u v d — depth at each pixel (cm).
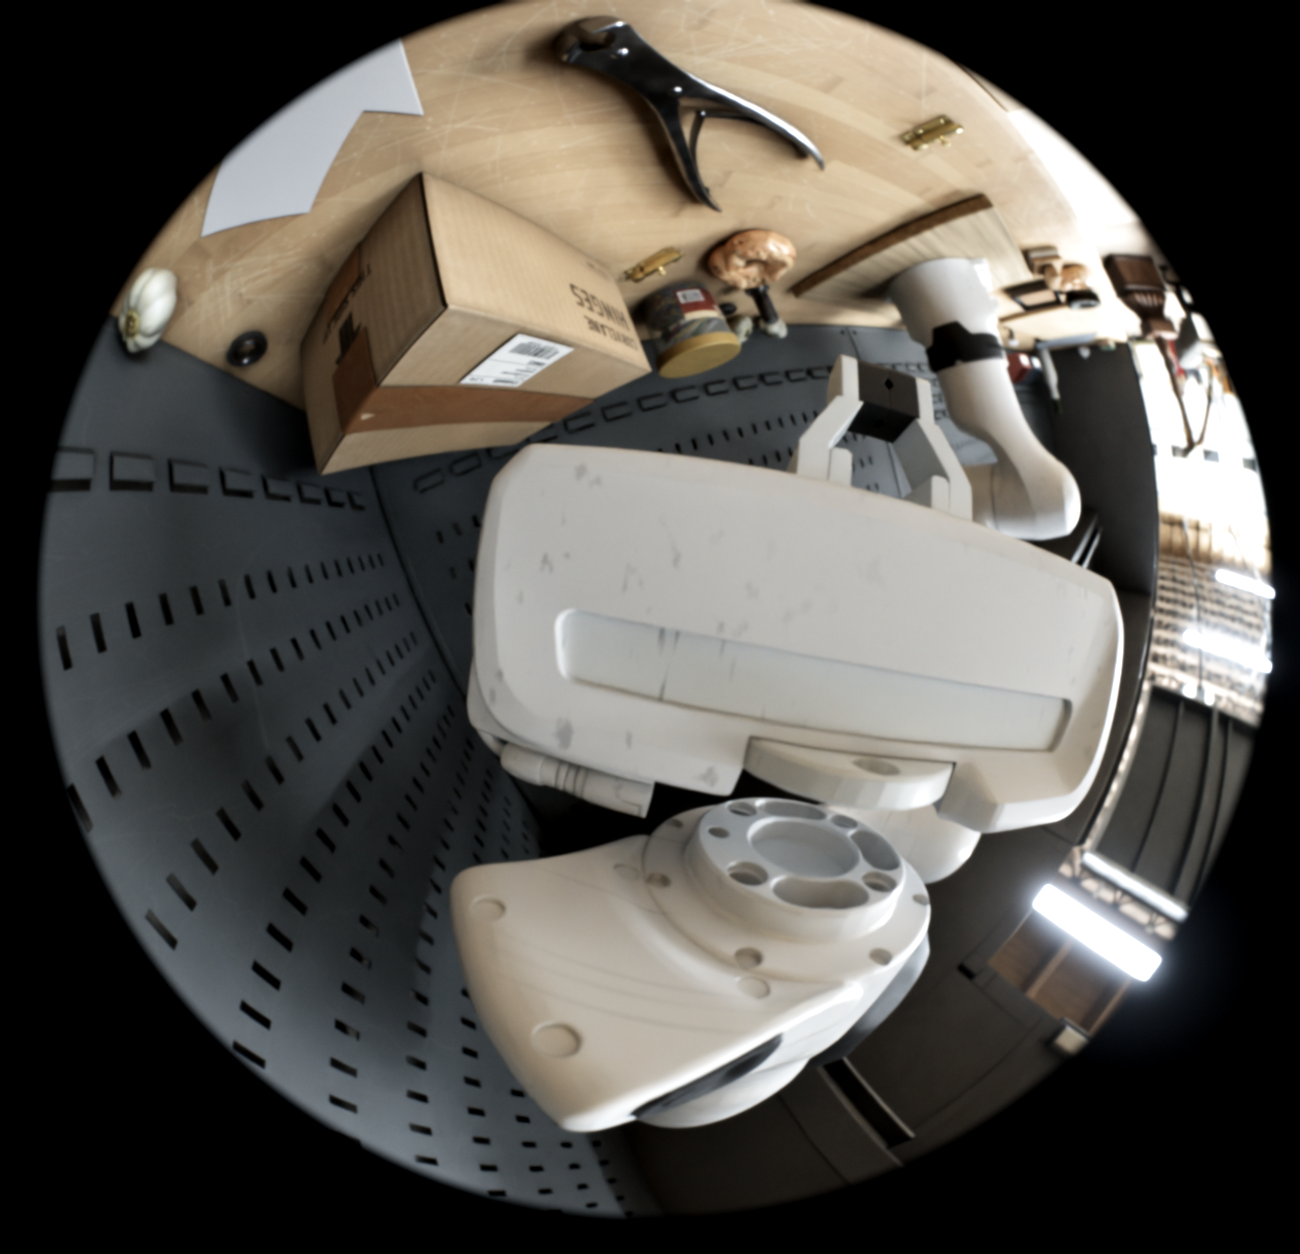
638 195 16.6
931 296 28.5
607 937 5.4
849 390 8.4
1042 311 33.8
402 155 6.0
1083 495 84.3
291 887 8.8
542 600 8.4
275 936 8.1
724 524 7.8
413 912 16.6
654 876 8.1
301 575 20.8
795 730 7.4
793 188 16.7
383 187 7.5
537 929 5.2
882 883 6.9
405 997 10.0
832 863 8.8
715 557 7.8
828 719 7.5
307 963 6.2
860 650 7.2
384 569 37.1
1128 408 45.1
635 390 47.3
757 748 7.3
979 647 6.7
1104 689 5.4
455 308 11.1
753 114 7.7
